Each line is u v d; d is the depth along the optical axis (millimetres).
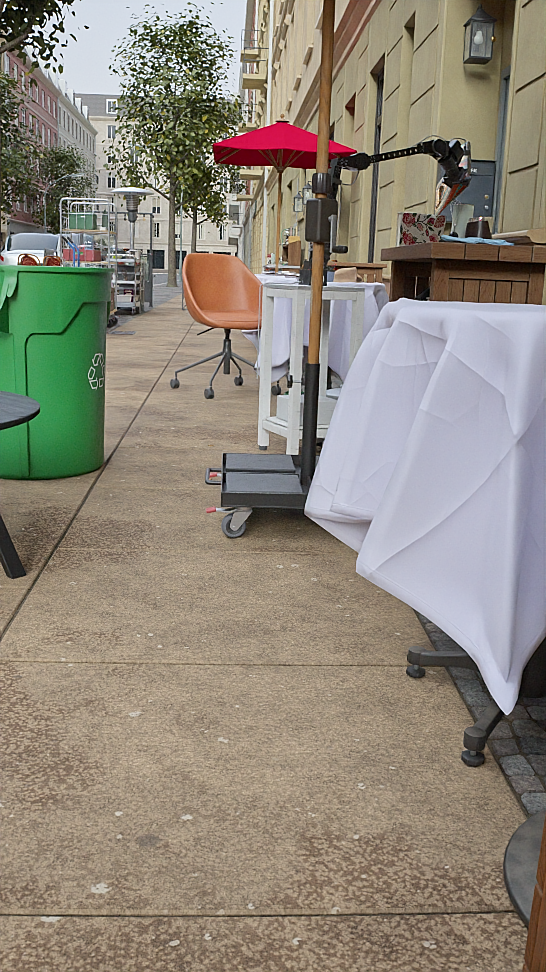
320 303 2673
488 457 1263
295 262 15153
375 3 8086
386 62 7576
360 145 9007
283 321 4840
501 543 1220
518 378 1177
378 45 8025
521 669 1265
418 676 1737
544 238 3746
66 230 11055
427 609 1324
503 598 1204
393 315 1391
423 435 1256
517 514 1184
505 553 1200
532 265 3341
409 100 7014
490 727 1449
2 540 2201
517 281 3371
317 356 2710
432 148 3722
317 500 1598
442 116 5681
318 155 2570
